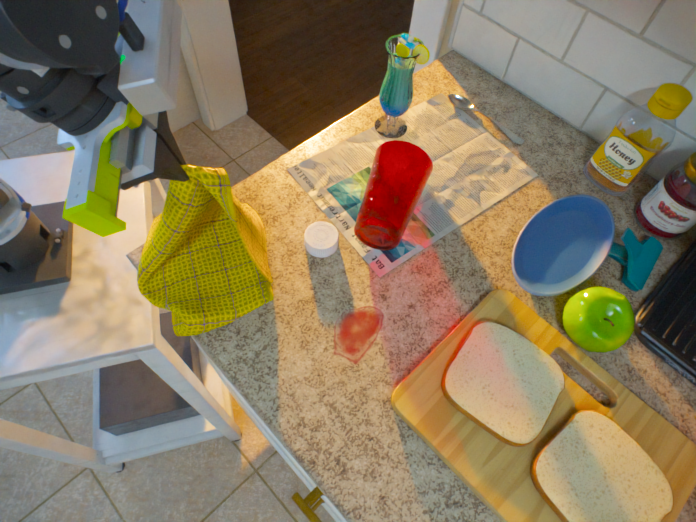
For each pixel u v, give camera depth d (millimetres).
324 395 475
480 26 716
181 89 1779
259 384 477
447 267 562
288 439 451
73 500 1204
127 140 326
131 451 1149
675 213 562
